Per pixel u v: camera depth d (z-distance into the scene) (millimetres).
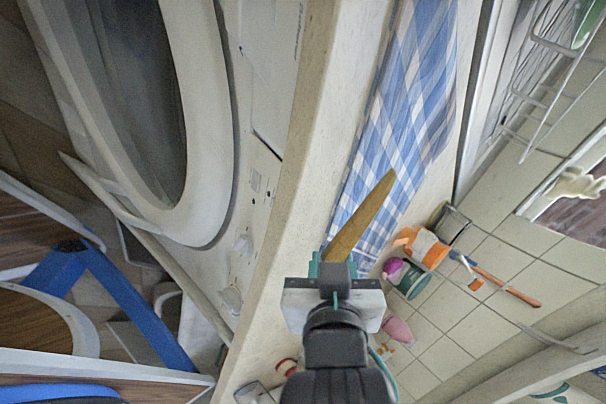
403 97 252
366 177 281
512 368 615
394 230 452
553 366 494
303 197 241
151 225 431
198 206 357
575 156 516
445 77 268
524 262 569
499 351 637
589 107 505
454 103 313
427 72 251
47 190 681
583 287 532
